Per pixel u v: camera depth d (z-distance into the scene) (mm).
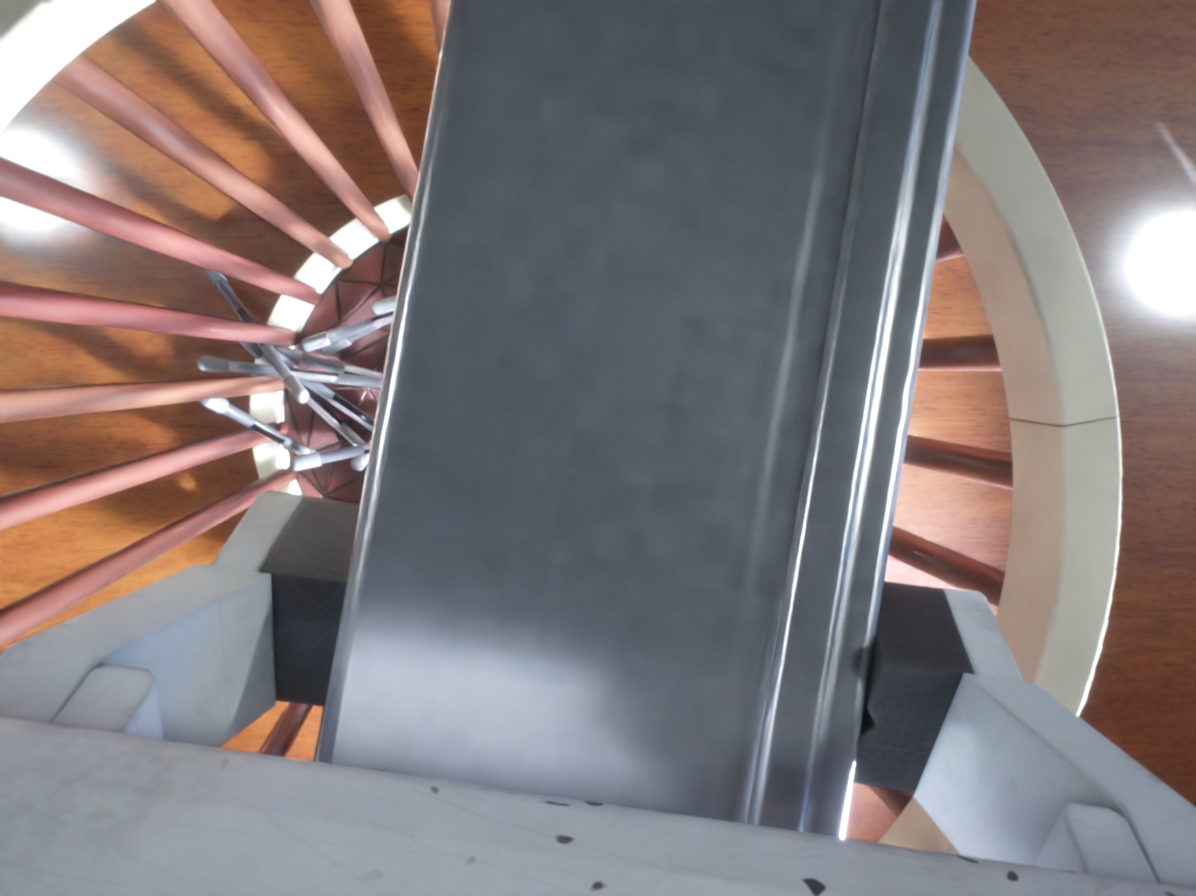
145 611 95
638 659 103
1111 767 92
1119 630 525
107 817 65
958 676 103
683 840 70
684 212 104
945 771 107
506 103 99
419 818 68
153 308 305
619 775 103
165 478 472
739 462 105
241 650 103
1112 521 197
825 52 107
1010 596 214
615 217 102
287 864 64
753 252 105
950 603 113
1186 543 523
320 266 450
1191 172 501
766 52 106
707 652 104
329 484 473
